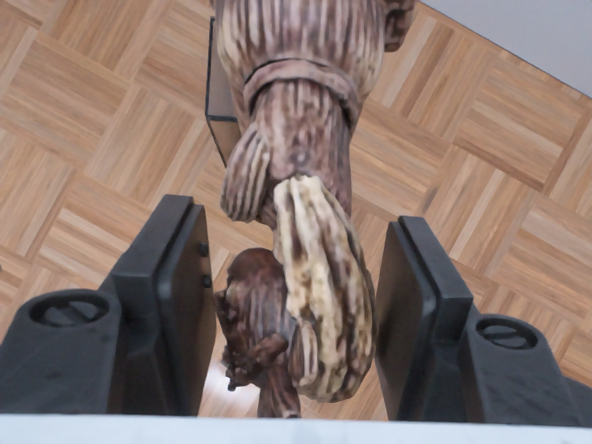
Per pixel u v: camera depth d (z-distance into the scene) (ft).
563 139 1.404
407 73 1.388
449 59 1.391
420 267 0.254
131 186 1.368
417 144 1.391
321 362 0.312
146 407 0.224
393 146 1.389
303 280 0.285
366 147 1.387
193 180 1.373
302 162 0.263
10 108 1.356
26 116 1.357
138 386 0.213
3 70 1.354
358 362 0.324
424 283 0.239
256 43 0.256
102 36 1.361
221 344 1.380
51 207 1.362
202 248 0.283
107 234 1.367
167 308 0.218
